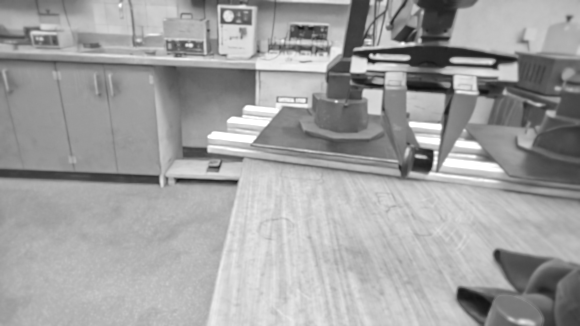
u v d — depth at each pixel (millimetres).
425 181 750
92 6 2593
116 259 1762
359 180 742
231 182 2607
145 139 2340
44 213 2122
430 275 475
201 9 2591
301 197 663
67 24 2642
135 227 2025
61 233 1944
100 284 1600
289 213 608
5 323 1386
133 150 2371
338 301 425
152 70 2181
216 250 1860
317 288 444
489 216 625
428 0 296
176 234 1978
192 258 1793
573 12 2565
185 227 2045
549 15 2575
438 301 431
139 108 2263
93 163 2410
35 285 1579
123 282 1617
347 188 705
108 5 2579
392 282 459
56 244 1854
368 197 673
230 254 499
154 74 2211
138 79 2195
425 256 512
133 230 1997
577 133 752
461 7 304
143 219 2105
